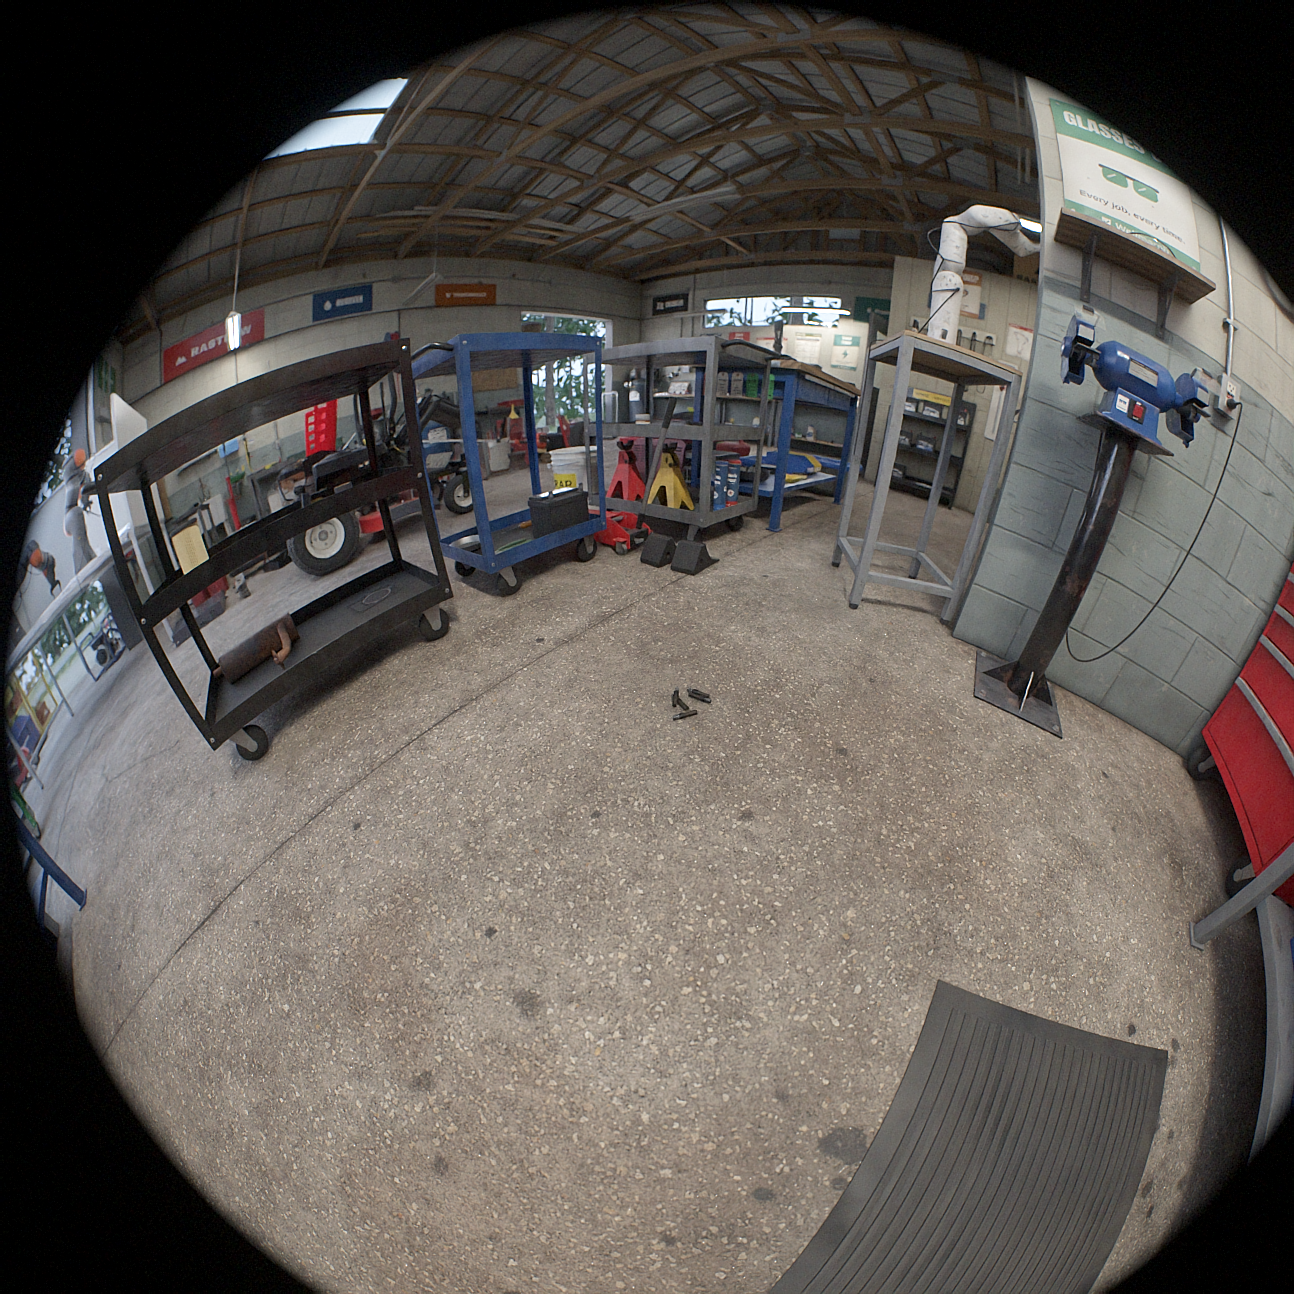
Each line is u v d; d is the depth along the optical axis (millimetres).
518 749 751
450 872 539
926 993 438
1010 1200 157
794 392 1473
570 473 1844
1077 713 950
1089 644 926
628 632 1097
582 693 891
